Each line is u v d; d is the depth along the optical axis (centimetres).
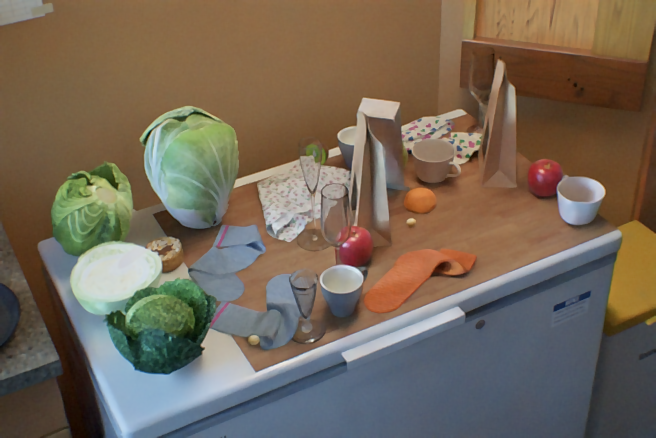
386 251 202.0
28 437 185.5
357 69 242.9
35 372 173.9
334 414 190.7
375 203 199.2
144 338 164.8
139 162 227.0
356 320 185.5
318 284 194.4
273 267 199.3
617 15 226.8
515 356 209.5
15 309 183.9
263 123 237.9
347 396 189.8
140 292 181.4
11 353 176.5
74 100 211.3
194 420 172.6
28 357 175.5
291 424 186.2
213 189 200.5
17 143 210.2
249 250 202.7
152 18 210.1
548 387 221.8
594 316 215.9
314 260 200.6
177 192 198.6
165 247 201.7
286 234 207.7
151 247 201.8
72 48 205.1
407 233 206.7
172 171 195.6
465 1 238.2
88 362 183.4
